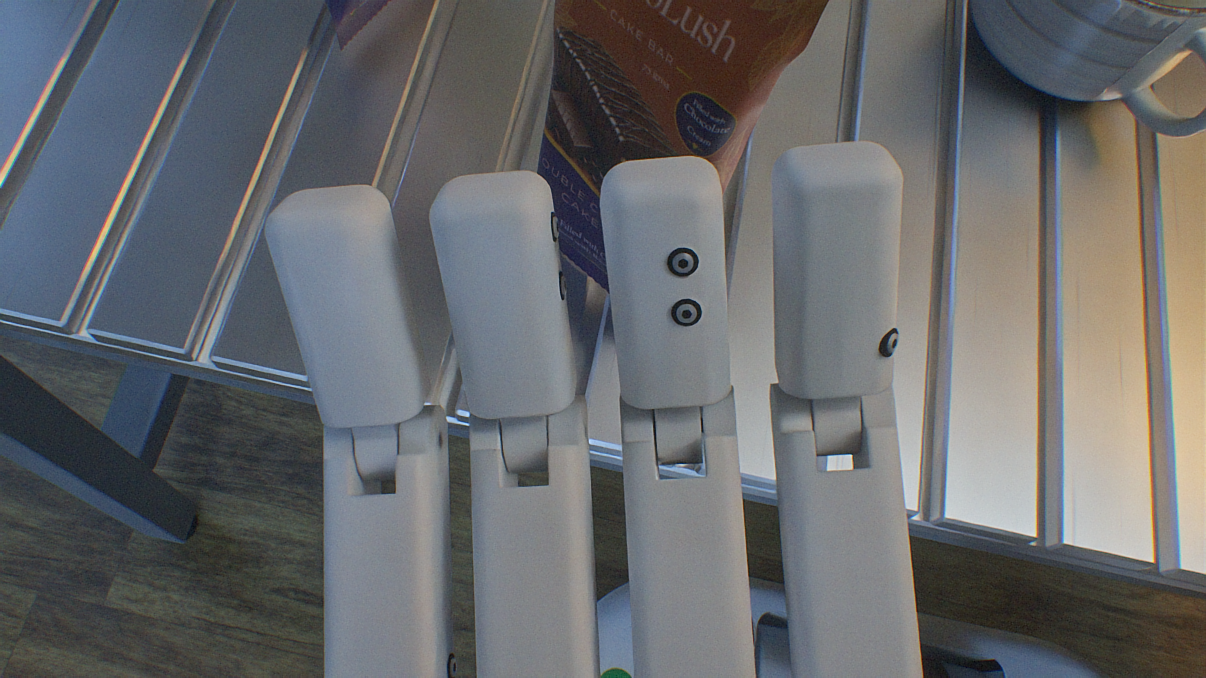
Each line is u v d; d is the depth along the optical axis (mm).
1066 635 1140
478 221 106
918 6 469
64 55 407
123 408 902
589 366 390
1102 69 414
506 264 108
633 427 121
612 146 293
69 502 1078
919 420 383
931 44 461
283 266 110
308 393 378
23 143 390
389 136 408
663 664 114
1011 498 374
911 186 427
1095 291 416
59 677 1007
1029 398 392
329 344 114
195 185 389
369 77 419
